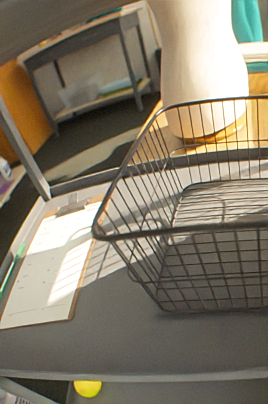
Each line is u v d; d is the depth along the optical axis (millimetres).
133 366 345
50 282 419
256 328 373
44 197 558
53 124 1903
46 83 1903
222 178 551
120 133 1830
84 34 1336
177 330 372
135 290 408
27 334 368
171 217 492
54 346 358
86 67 1934
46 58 1367
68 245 466
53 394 797
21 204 1455
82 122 2149
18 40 113
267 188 528
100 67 1986
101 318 383
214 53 548
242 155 586
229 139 743
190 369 344
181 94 578
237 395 680
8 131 383
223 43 557
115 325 377
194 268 427
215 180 538
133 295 404
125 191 550
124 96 2317
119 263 439
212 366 346
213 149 714
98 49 1822
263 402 670
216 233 465
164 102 612
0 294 406
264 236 459
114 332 371
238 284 403
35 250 468
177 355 354
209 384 695
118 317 384
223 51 566
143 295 403
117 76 2123
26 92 1649
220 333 370
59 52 1375
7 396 490
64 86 1931
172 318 382
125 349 357
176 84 560
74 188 580
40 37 187
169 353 355
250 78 910
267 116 829
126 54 1591
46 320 378
